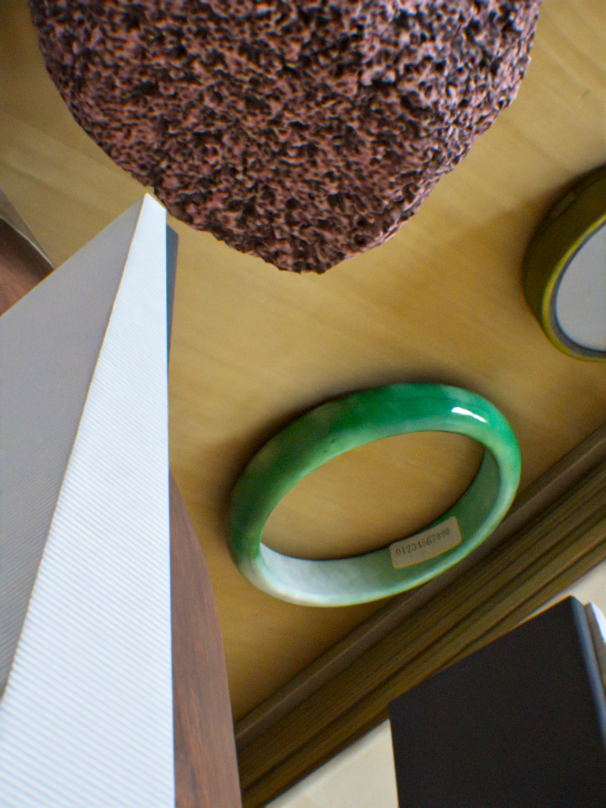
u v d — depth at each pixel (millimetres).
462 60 170
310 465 288
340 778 363
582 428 329
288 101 170
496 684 107
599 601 334
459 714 107
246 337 273
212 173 186
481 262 277
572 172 266
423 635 352
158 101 174
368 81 166
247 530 299
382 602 359
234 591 336
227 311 266
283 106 172
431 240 268
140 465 63
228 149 181
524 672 105
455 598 349
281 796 360
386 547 340
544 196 269
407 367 294
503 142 255
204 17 160
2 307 172
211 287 260
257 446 298
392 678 356
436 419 290
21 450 64
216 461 298
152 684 52
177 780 147
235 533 301
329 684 372
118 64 169
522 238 275
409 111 171
